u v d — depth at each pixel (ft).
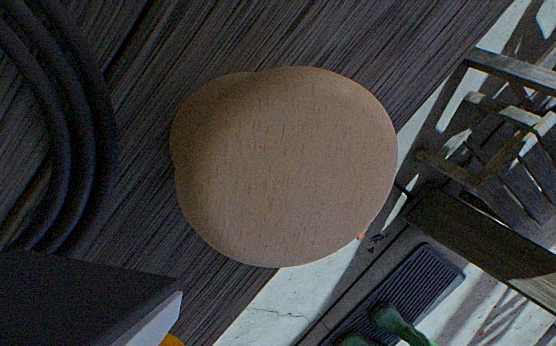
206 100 0.685
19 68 0.582
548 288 4.219
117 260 0.835
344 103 0.641
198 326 1.037
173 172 0.781
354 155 0.702
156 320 0.185
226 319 1.065
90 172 0.695
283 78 0.593
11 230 0.713
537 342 10.118
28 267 0.184
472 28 0.884
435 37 0.858
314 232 0.762
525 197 4.610
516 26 4.355
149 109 0.698
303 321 5.641
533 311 8.911
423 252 5.888
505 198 4.455
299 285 5.190
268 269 1.028
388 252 5.589
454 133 4.865
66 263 0.200
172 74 0.682
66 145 0.655
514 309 8.430
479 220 4.725
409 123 4.487
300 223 0.734
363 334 6.439
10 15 0.556
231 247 0.706
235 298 1.036
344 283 5.556
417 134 4.626
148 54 0.650
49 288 0.168
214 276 0.967
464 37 0.889
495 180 4.200
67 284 0.176
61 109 0.627
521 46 4.541
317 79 0.609
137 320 0.169
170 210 0.823
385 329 6.322
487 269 4.561
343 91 0.632
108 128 0.667
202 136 0.591
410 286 6.240
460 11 0.848
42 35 0.571
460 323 7.744
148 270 0.880
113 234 0.800
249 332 5.291
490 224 4.653
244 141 0.604
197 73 0.698
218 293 1.002
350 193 0.746
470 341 8.402
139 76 0.662
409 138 4.608
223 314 1.050
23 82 0.605
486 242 4.629
